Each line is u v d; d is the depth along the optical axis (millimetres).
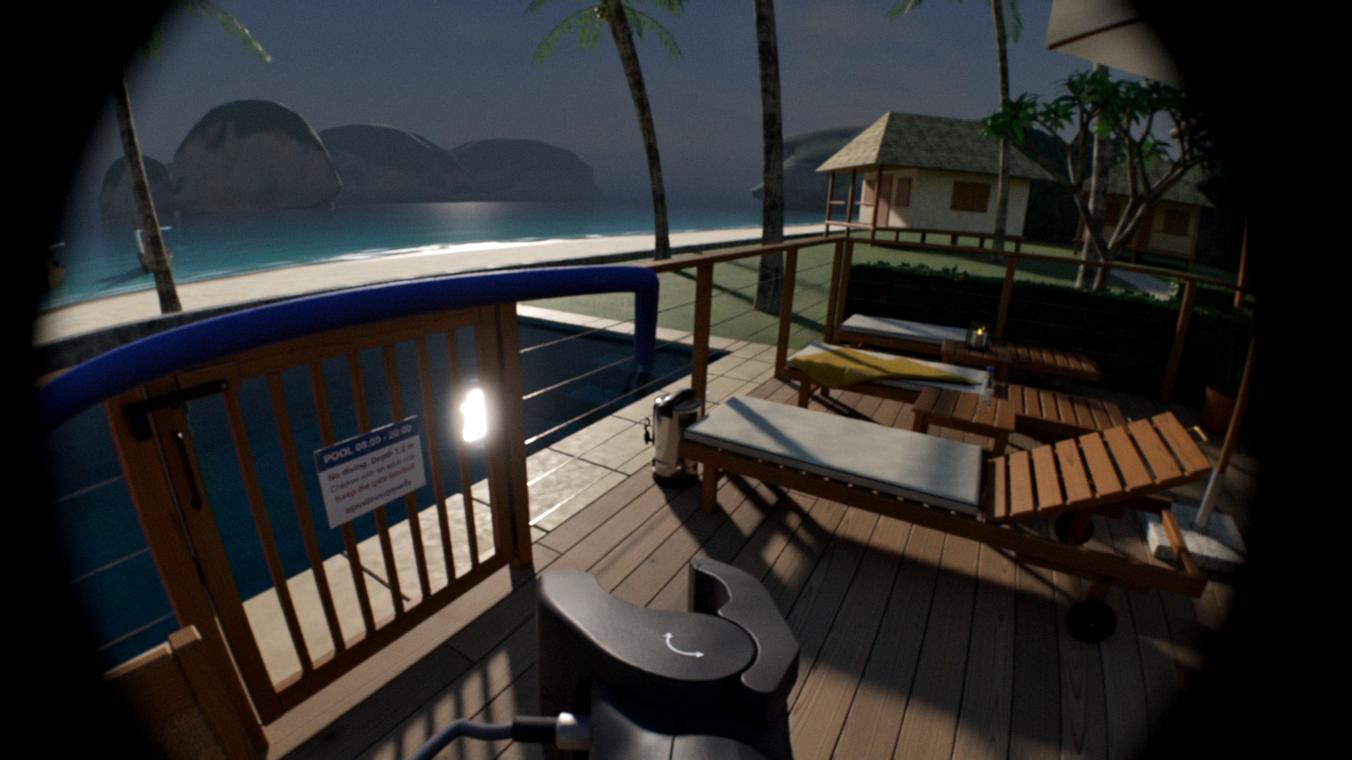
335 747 1270
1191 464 1435
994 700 1443
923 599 1877
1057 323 4521
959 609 1820
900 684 1521
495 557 1894
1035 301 4562
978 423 2364
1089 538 2106
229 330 56
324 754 1247
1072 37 2280
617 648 170
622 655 166
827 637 1713
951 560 2091
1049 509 1662
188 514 1037
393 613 1585
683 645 173
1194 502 2448
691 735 143
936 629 1732
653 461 2657
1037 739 1303
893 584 1992
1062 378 3723
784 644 174
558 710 195
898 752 1307
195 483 1008
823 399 3859
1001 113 4953
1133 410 3760
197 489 1013
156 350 52
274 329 60
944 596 1889
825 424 2428
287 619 1279
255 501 1170
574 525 2298
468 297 74
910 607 1839
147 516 954
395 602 1567
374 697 1434
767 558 2109
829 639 1703
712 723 151
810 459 2095
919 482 1925
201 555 1071
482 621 1750
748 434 2303
